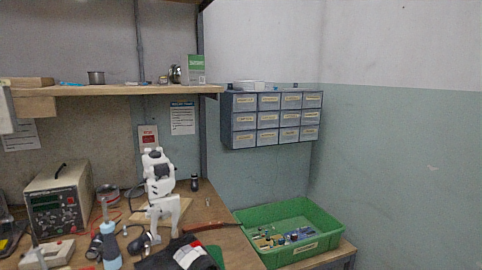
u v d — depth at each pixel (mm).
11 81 617
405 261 909
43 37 809
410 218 876
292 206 1279
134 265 607
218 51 1036
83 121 904
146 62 944
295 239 1100
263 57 1120
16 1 763
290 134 1090
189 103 1045
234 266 618
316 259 1005
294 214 1294
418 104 816
